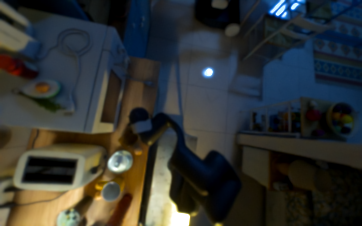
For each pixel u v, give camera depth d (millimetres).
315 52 2219
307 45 2214
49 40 508
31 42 462
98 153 636
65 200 671
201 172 396
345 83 2242
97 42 537
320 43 2265
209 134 1723
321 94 2127
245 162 1557
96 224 680
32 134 684
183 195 592
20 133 633
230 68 1905
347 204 1135
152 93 818
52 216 653
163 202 925
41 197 656
